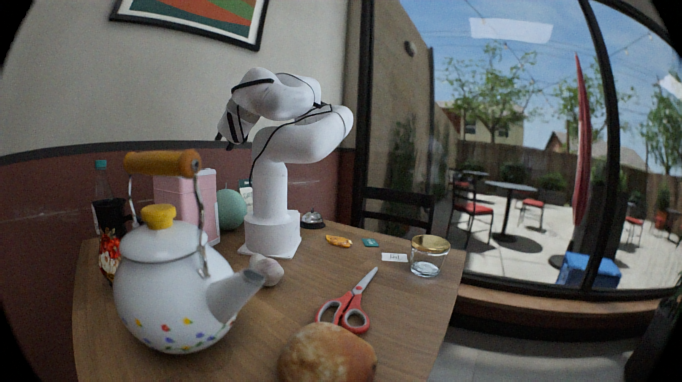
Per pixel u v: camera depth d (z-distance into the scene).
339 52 1.305
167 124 0.590
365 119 1.393
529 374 0.578
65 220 0.293
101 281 0.222
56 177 0.260
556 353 0.619
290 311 0.298
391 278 0.411
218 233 0.498
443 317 0.286
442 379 0.731
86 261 0.248
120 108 0.433
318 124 0.449
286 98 0.396
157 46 0.478
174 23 0.482
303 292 0.352
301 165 1.182
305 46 1.057
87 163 0.362
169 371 0.137
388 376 0.187
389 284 0.389
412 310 0.310
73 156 0.313
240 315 0.271
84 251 0.276
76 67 0.245
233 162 0.844
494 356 0.795
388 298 0.345
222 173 0.808
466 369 0.761
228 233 0.576
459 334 1.033
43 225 0.208
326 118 0.481
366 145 1.432
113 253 0.223
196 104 0.667
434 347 0.226
